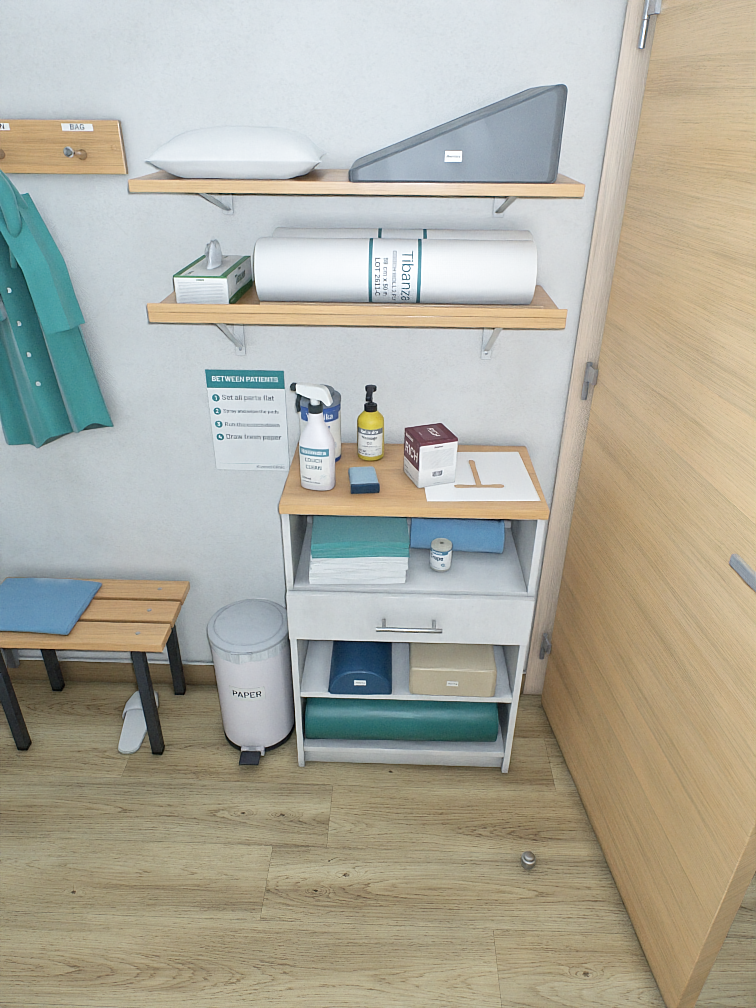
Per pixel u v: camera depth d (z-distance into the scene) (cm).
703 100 126.3
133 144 160.5
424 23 147.3
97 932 169.4
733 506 122.6
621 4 144.6
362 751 207.9
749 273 115.4
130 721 225.6
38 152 160.2
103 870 183.1
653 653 154.2
